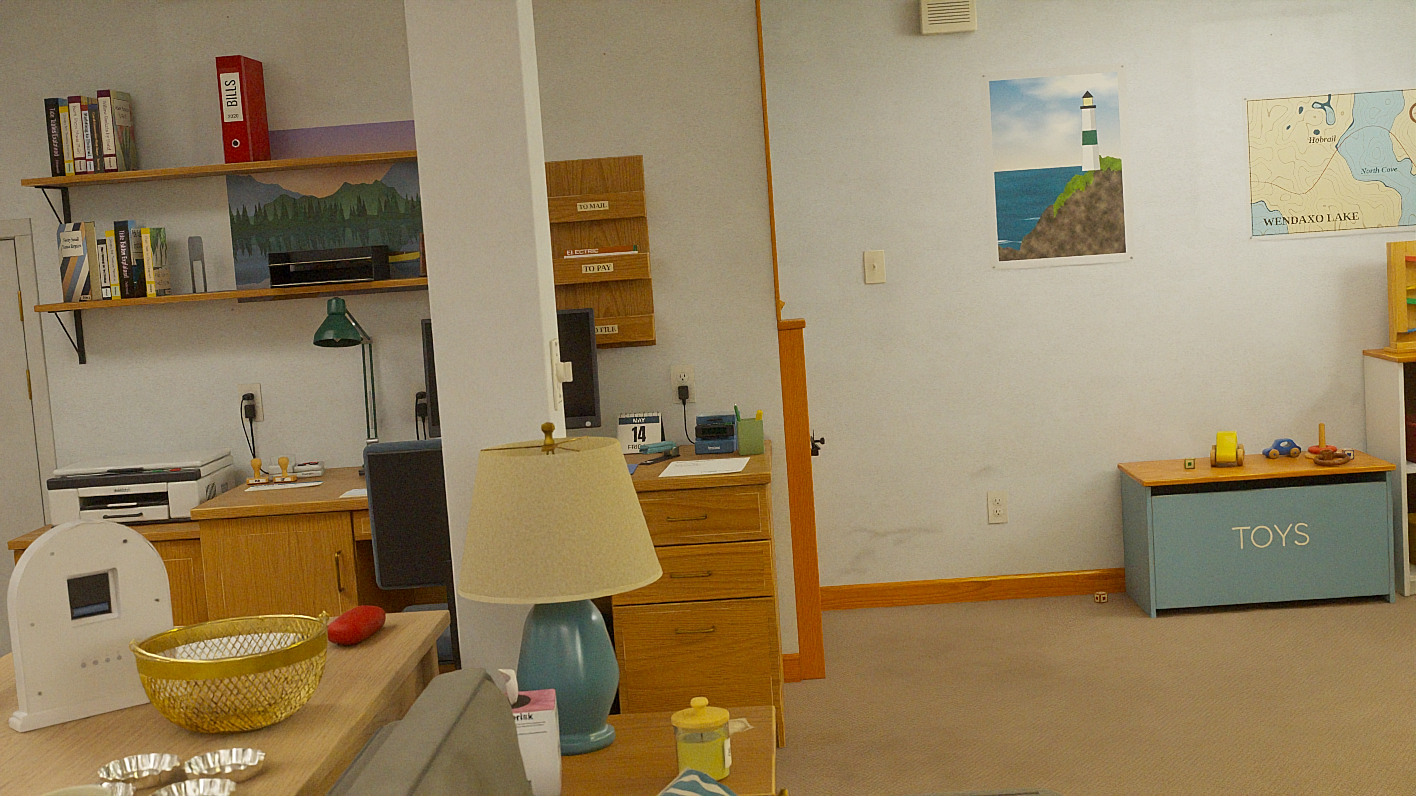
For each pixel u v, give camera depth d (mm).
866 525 6072
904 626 5775
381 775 1667
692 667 4494
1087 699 4769
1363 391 5970
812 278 5991
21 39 5063
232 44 5045
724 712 2421
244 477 5174
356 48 5034
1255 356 5969
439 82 2720
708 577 4468
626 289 5072
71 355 5153
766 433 5110
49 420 5161
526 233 2739
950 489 6050
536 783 2382
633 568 2518
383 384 5132
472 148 2728
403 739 1789
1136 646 5300
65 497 4788
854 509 6068
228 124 4839
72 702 2387
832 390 6028
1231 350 5970
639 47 5008
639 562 2533
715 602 4476
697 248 5061
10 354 5161
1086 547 6055
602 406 5117
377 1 5019
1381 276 5928
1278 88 5875
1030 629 5610
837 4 5895
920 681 5078
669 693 4503
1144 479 5600
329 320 4739
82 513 4785
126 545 2431
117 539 2422
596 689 2564
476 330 2757
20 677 2351
